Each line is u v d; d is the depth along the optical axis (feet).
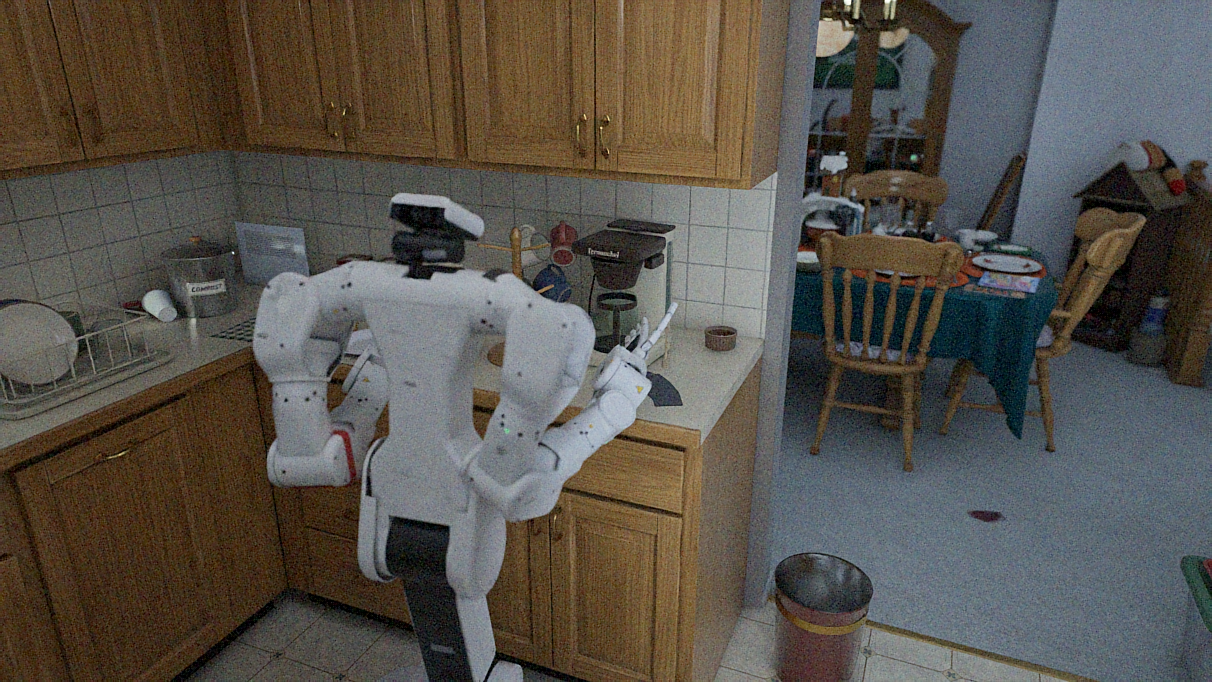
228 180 9.198
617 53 6.043
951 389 13.429
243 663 7.718
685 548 6.200
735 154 5.947
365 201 8.683
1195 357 13.849
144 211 8.309
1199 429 12.442
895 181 14.781
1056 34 15.711
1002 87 17.871
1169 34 15.073
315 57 7.121
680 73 5.916
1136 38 15.272
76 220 7.692
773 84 6.299
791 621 7.124
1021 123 17.957
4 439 5.547
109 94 6.764
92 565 6.174
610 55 6.066
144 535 6.547
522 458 4.181
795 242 7.290
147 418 6.407
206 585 7.201
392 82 6.878
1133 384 14.024
